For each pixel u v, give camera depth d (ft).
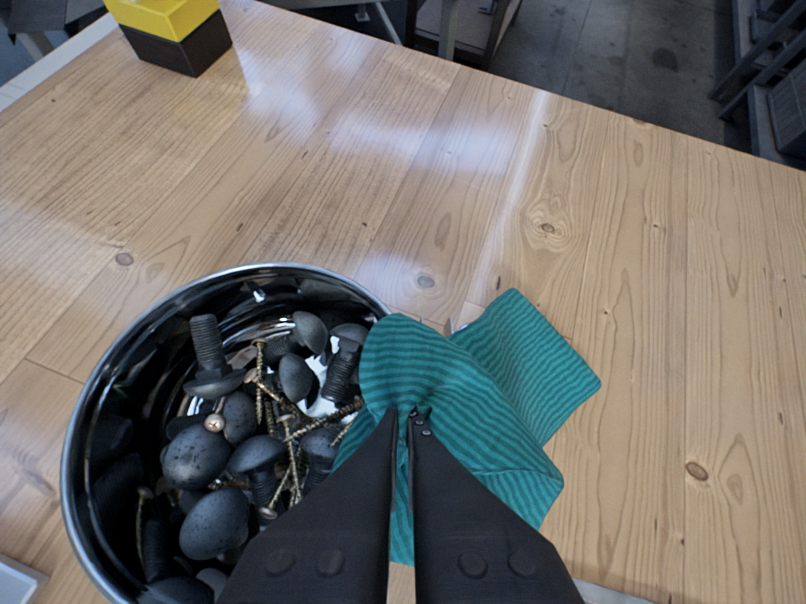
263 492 0.562
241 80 1.088
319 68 1.143
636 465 0.699
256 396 0.654
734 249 0.957
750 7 5.989
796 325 0.869
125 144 0.943
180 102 1.026
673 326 0.840
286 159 0.966
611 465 0.695
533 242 0.913
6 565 0.539
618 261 0.909
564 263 0.892
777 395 0.786
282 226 0.872
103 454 0.491
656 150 1.104
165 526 0.541
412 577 0.593
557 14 6.474
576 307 0.841
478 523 0.202
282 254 0.838
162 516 0.552
